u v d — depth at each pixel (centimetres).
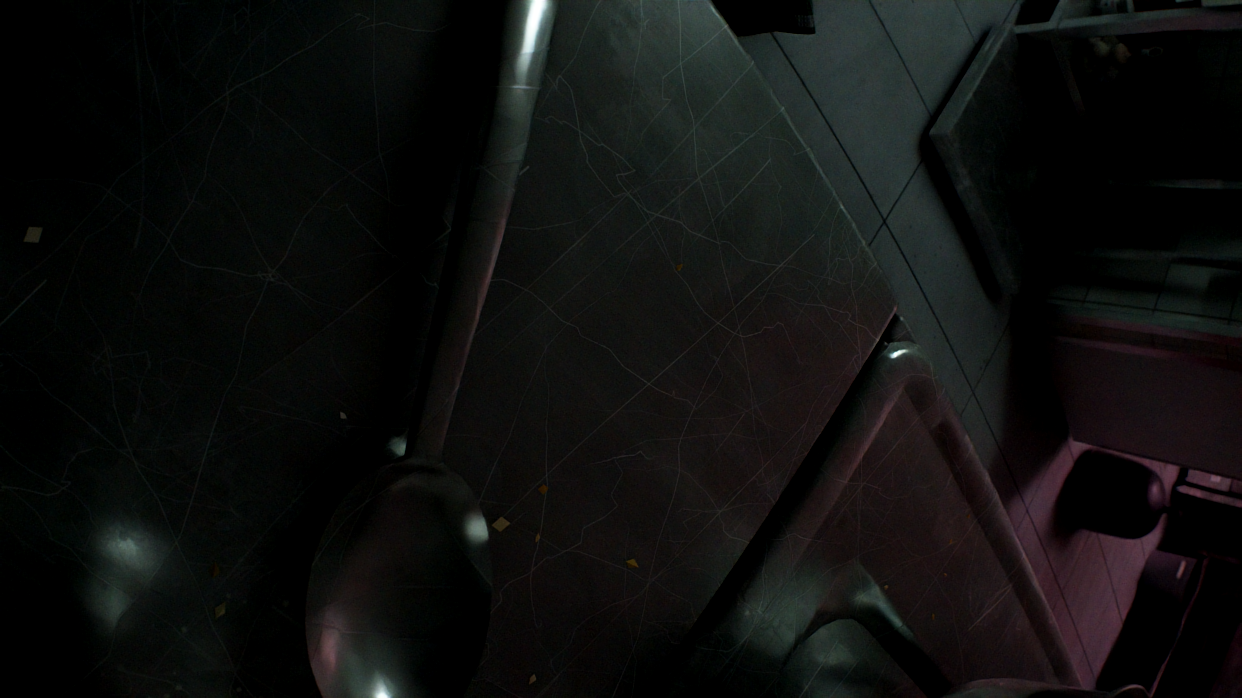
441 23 14.5
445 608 15.9
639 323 18.3
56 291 11.6
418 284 15.2
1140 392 186.4
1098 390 199.5
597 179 17.0
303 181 13.7
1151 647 331.9
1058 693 23.5
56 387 11.8
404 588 15.7
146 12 11.5
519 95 14.2
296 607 14.9
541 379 17.1
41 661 12.1
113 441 12.5
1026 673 35.5
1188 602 300.7
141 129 11.9
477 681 17.5
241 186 13.1
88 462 12.3
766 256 20.1
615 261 17.6
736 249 19.5
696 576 20.7
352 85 13.8
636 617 19.8
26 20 10.4
